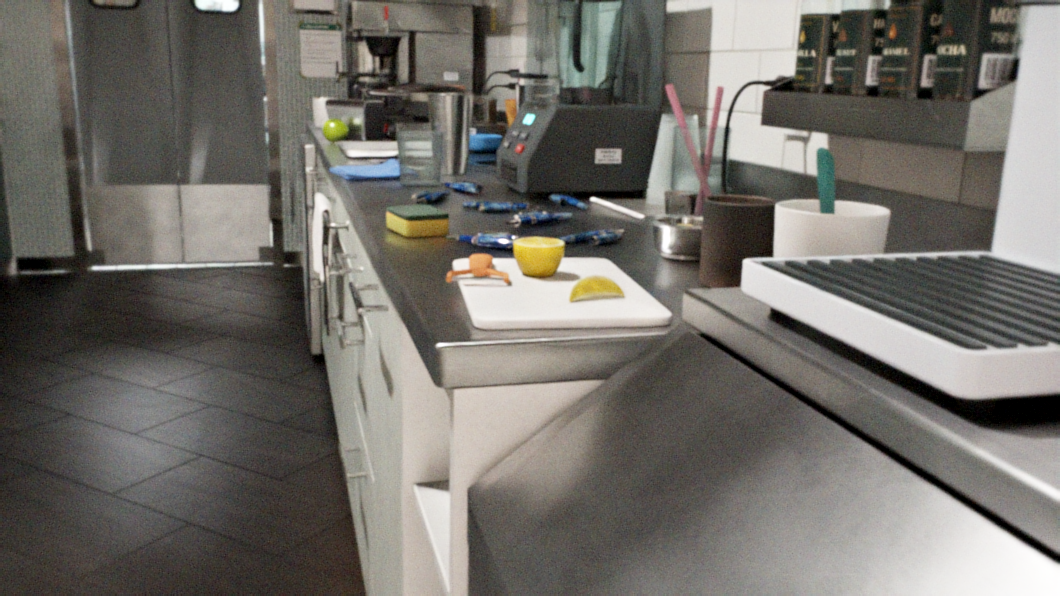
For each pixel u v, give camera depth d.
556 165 1.706
